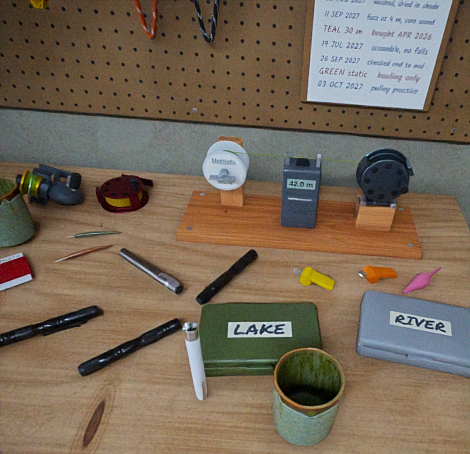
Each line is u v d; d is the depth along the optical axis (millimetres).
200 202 753
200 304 595
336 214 751
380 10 621
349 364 539
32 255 651
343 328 582
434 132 760
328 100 715
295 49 675
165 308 589
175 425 465
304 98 716
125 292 606
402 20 629
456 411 499
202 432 461
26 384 491
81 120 799
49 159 859
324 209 761
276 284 637
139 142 825
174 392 495
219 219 719
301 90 707
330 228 720
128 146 832
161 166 859
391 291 642
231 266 641
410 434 475
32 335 532
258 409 485
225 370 503
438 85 704
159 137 816
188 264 658
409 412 494
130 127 804
